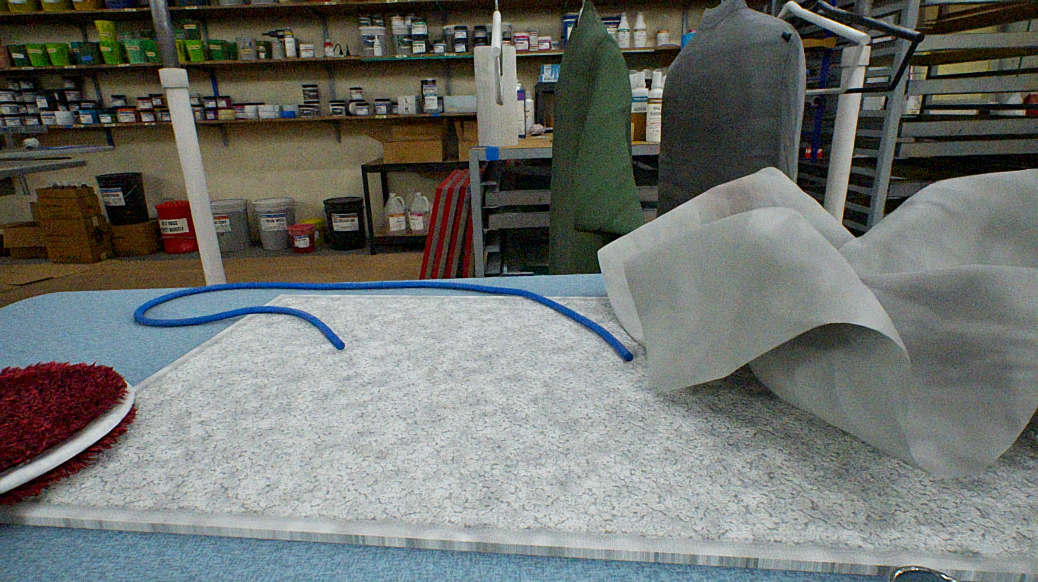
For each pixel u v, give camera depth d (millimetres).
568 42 824
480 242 1667
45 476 192
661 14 4179
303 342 319
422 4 3896
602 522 174
